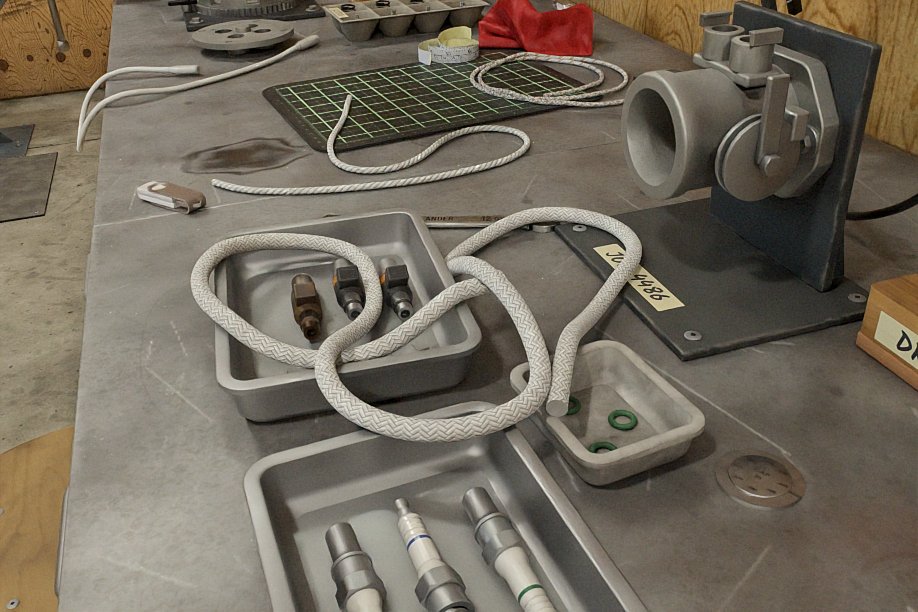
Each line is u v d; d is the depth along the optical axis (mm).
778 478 376
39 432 1863
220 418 432
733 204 567
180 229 624
